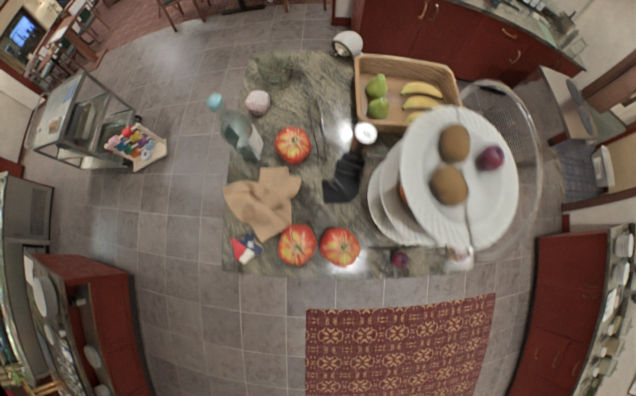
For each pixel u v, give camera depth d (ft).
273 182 2.182
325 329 4.635
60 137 2.622
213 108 1.329
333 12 5.613
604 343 1.461
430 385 4.236
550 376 2.449
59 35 3.262
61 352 1.711
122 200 5.182
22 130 5.405
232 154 2.281
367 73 2.426
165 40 6.320
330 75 2.450
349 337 4.592
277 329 4.632
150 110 5.701
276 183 2.187
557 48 2.867
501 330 4.450
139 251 4.923
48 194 4.903
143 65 6.117
